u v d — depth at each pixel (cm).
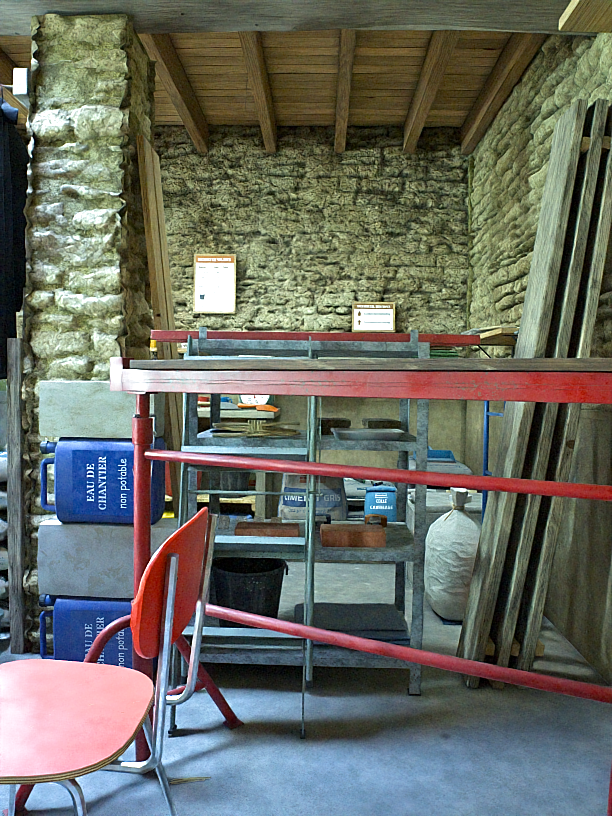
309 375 123.8
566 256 196.9
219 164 420.9
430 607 271.5
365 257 414.7
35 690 105.9
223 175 421.6
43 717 97.2
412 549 195.0
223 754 159.4
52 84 210.5
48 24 208.5
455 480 111.7
